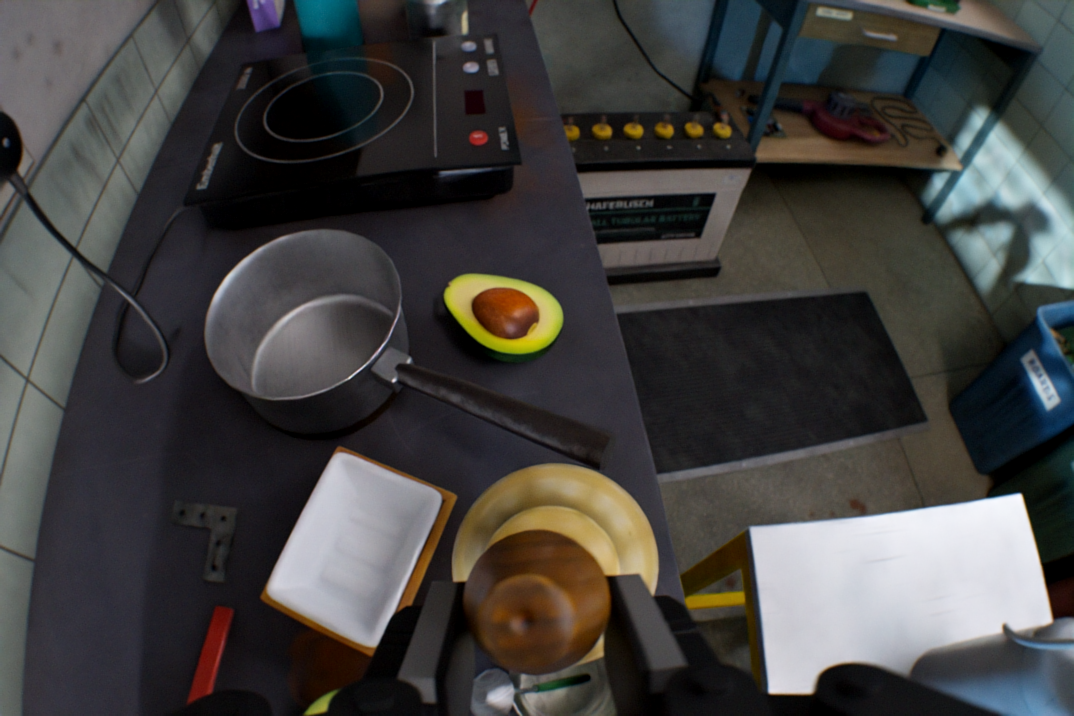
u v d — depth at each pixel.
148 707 0.306
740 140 1.318
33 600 0.333
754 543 0.556
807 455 1.341
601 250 1.503
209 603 0.357
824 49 1.667
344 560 0.364
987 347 1.561
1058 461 1.015
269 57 0.765
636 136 1.280
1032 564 0.529
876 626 0.503
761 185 1.899
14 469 0.348
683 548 1.213
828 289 1.646
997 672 0.346
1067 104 1.168
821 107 1.586
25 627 0.317
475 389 0.360
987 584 0.520
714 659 0.076
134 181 0.579
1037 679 0.299
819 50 1.670
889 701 0.052
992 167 1.531
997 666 0.351
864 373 1.484
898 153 1.605
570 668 0.350
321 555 0.362
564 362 0.486
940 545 0.550
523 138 0.652
